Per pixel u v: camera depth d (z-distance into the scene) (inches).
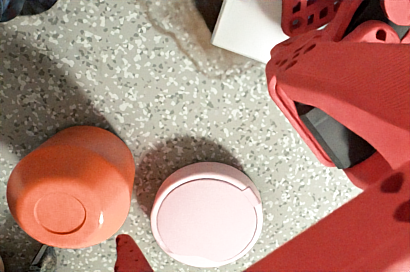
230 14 12.01
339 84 5.98
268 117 13.87
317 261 3.64
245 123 13.84
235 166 14.27
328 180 14.87
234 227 14.03
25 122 12.95
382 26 9.67
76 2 12.08
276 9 12.13
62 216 11.49
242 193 13.78
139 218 14.42
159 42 12.71
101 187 11.54
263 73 13.40
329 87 6.18
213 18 12.66
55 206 11.38
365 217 3.72
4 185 13.48
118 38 12.52
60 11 12.10
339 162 8.20
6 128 12.93
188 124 13.61
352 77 5.89
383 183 3.95
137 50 12.70
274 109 13.81
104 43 12.52
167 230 13.81
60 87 12.75
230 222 13.94
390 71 5.56
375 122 5.63
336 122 7.90
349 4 10.13
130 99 13.13
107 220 11.80
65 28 12.26
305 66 7.14
